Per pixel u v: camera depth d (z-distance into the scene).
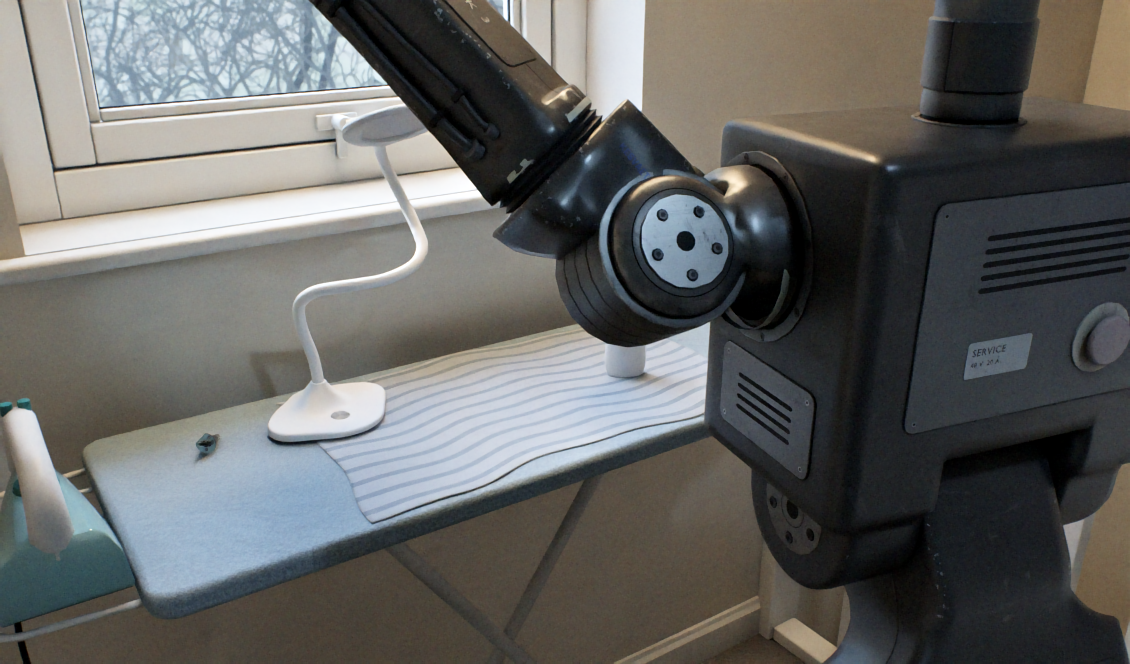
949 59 0.593
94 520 0.898
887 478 0.593
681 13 1.513
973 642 0.648
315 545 0.950
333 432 1.149
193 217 1.267
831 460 0.584
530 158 0.546
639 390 1.281
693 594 2.012
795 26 1.655
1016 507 0.661
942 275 0.547
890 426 0.578
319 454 1.123
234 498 1.032
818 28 1.686
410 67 0.555
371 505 1.015
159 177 1.306
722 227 0.561
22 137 1.201
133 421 1.242
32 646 1.264
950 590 0.635
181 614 0.886
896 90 1.853
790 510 0.671
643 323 0.560
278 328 1.311
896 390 0.568
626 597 1.896
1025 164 0.542
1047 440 0.680
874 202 0.517
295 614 1.477
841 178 0.536
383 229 1.350
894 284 0.538
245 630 1.437
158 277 1.201
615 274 0.549
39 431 0.927
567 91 0.556
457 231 1.417
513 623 1.431
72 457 1.214
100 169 1.263
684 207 0.554
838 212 0.543
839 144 0.550
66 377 1.179
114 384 1.214
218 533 0.970
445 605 1.640
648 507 1.846
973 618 0.645
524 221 0.559
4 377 1.140
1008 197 0.544
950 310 0.559
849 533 0.615
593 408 1.229
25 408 0.964
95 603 1.293
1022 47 0.582
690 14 1.523
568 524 1.426
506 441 1.148
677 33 1.521
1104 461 0.668
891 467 0.591
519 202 0.565
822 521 0.603
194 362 1.261
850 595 0.722
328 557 0.953
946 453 0.605
